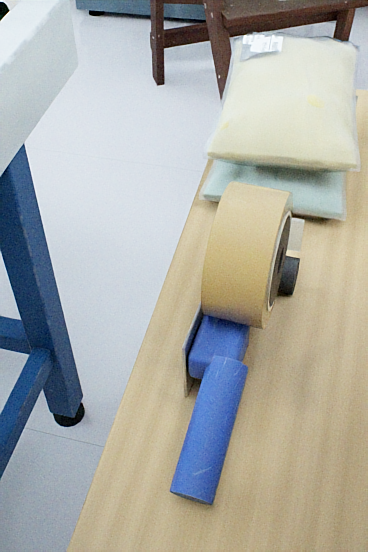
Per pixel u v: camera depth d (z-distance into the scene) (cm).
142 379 57.9
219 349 52.8
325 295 64.2
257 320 50.7
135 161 181.0
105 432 121.4
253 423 54.3
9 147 80.0
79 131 192.3
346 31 214.0
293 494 49.7
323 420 54.3
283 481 50.5
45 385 114.9
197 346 53.0
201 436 48.8
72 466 116.6
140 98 204.1
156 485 50.6
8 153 80.0
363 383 56.7
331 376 57.4
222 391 50.3
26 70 81.4
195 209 74.0
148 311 142.4
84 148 186.1
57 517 109.7
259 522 48.2
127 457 52.4
